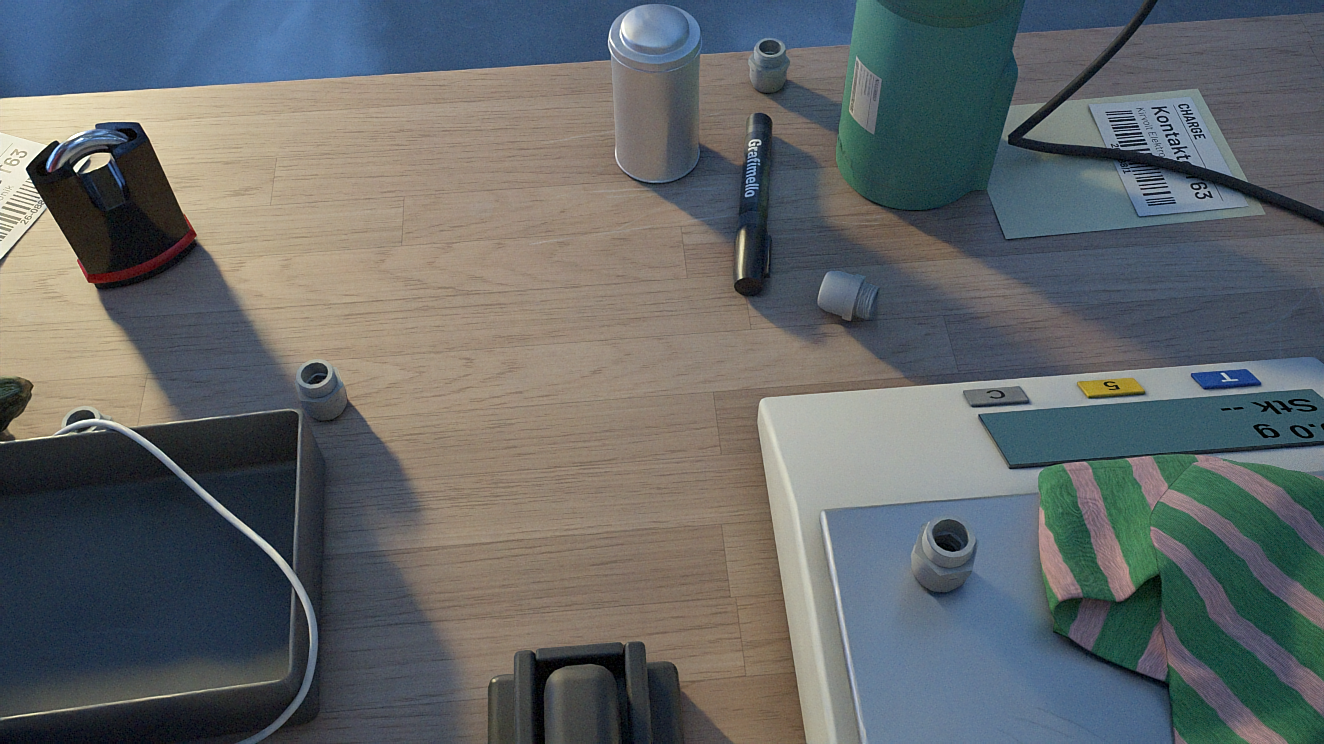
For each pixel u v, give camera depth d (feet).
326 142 2.728
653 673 1.937
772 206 2.602
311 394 2.237
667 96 2.453
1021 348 2.381
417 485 2.222
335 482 2.227
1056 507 1.769
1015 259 2.510
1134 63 2.844
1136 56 2.858
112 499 2.202
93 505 2.195
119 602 2.087
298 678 1.870
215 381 2.359
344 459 2.255
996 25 2.231
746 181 2.573
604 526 2.169
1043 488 1.802
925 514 1.803
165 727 1.902
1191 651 1.648
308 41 7.324
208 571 2.118
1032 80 2.816
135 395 2.343
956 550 1.721
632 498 2.201
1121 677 1.658
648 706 1.833
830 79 2.826
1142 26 2.917
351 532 2.168
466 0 7.526
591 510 2.188
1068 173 2.645
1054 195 2.609
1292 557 1.721
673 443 2.266
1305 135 2.703
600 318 2.436
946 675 1.662
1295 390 2.093
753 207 2.522
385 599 2.094
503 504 2.197
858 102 2.455
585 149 2.706
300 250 2.547
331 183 2.656
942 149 2.448
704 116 2.762
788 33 7.316
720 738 1.950
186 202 2.628
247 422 2.126
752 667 2.017
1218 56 2.854
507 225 2.580
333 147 2.719
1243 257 2.506
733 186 2.637
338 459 2.255
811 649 1.764
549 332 2.417
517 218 2.591
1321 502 1.753
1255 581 1.699
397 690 2.002
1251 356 2.364
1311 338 2.387
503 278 2.498
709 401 2.319
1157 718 1.625
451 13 7.458
